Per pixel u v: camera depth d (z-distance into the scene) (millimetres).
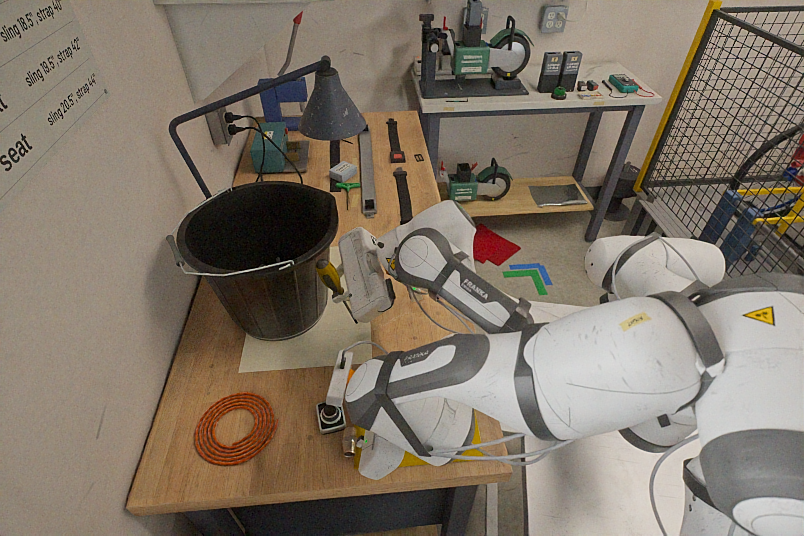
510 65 2085
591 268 900
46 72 682
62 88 716
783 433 288
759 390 314
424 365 505
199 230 1006
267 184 1080
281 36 2249
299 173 1526
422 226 830
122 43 914
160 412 940
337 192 1535
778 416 298
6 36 608
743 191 2120
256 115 2030
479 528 1607
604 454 969
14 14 625
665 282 795
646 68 2522
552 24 2276
